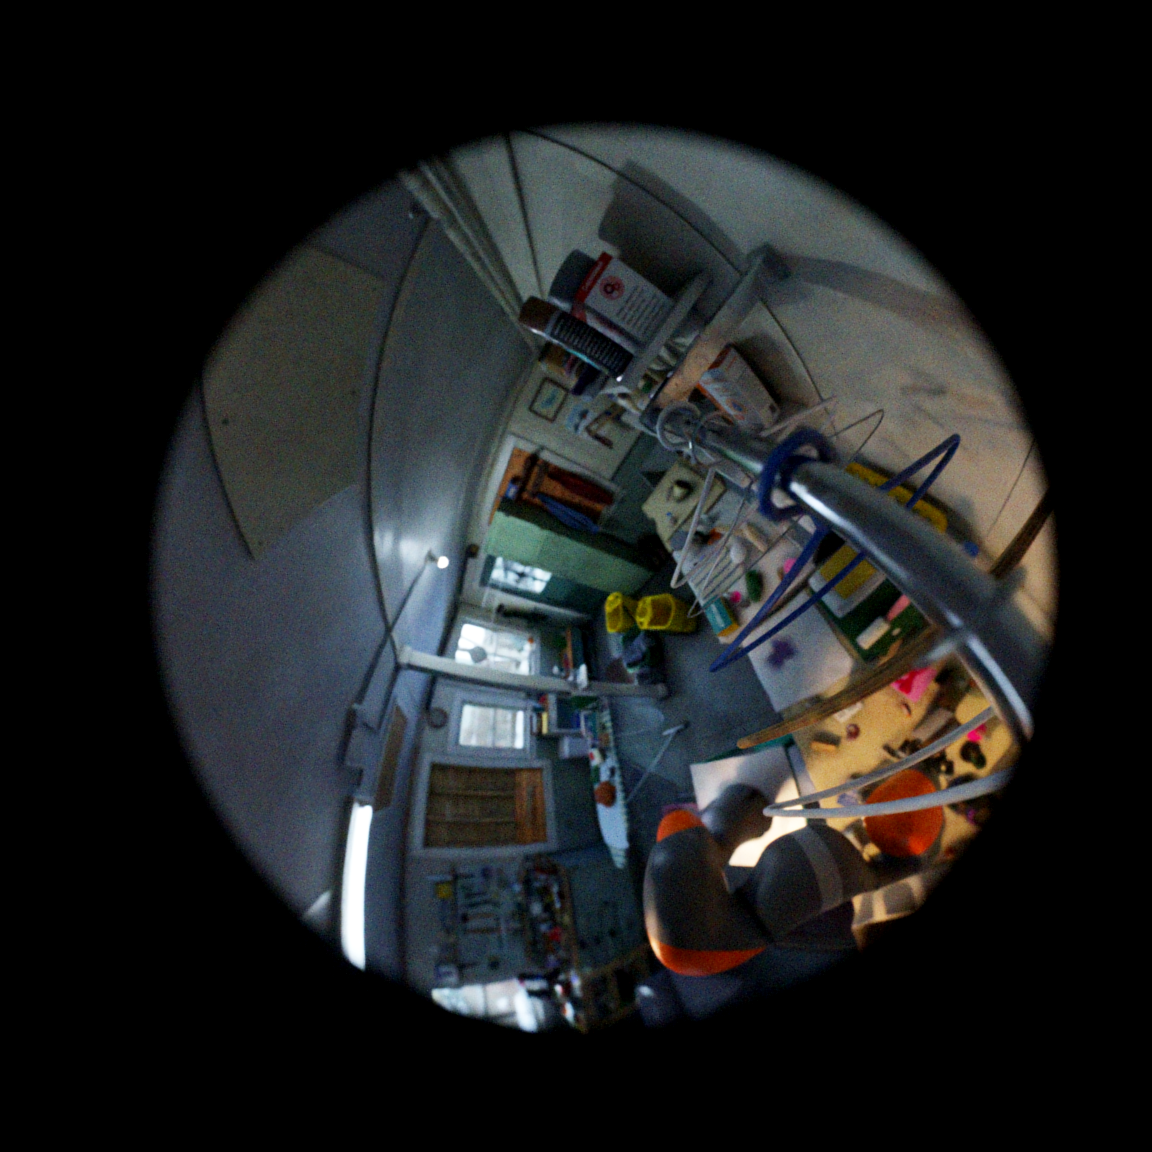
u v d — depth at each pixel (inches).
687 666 82.31
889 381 5.01
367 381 11.42
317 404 7.79
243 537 5.49
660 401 9.22
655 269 8.61
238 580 5.55
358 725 22.78
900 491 9.00
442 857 44.23
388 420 17.19
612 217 5.13
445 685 95.71
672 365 24.33
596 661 140.69
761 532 36.74
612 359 11.63
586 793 92.09
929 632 2.22
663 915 5.31
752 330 9.67
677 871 7.17
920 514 8.11
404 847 38.27
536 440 79.04
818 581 22.69
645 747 84.36
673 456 87.51
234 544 4.95
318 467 10.49
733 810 20.05
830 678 21.38
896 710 13.23
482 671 55.57
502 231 7.63
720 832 17.70
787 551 31.59
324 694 16.20
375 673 31.71
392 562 31.82
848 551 19.27
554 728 98.01
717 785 28.01
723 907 5.05
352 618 22.13
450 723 84.57
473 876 43.77
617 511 106.69
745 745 7.43
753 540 33.08
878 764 12.44
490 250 10.61
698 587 46.48
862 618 19.40
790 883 4.58
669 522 58.01
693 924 4.48
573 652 137.10
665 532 60.97
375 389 12.81
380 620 31.55
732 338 11.89
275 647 9.16
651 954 28.32
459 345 21.66
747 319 8.97
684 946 3.65
